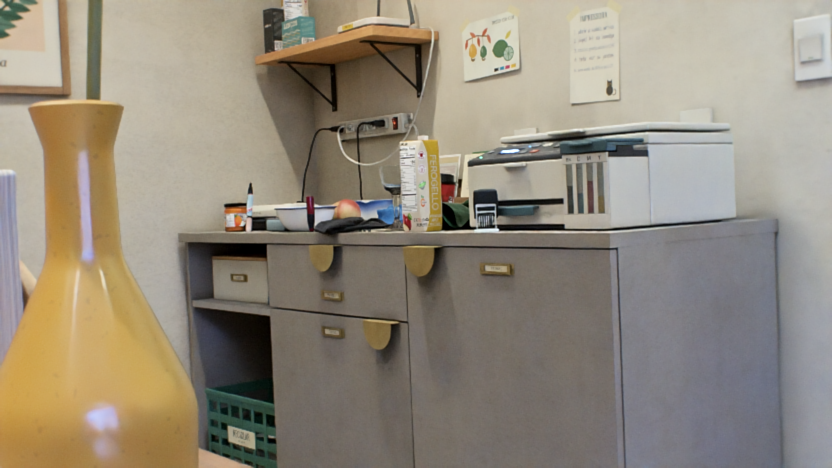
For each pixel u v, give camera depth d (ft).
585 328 5.751
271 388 10.083
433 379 6.836
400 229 7.512
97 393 0.973
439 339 6.764
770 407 6.525
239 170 10.191
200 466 1.330
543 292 5.993
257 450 9.256
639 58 7.386
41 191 8.978
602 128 6.300
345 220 7.646
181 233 9.656
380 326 7.128
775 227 6.562
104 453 0.966
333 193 10.544
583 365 5.778
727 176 6.501
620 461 5.633
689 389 6.005
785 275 6.569
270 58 9.956
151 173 9.614
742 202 6.787
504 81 8.487
